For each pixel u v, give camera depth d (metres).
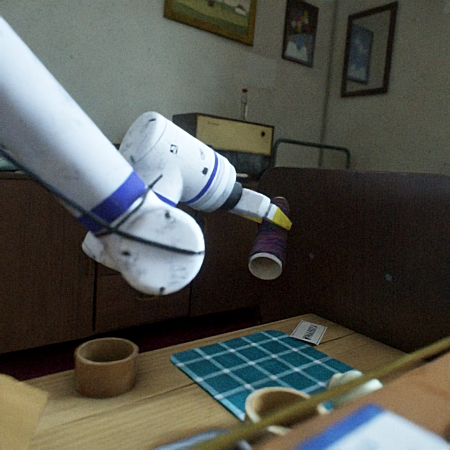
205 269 1.951
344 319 0.872
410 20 2.500
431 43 2.400
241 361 0.674
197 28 2.275
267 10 2.562
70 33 1.875
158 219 0.436
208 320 2.321
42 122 0.398
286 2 2.648
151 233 0.435
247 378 0.621
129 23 2.037
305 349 0.740
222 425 0.505
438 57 2.369
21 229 1.428
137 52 2.083
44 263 1.491
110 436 0.469
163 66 2.182
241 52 2.484
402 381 0.347
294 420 0.502
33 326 1.498
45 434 0.464
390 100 2.611
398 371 0.687
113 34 1.996
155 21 2.119
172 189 0.596
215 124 1.989
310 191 0.882
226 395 0.569
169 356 0.677
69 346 1.869
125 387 0.558
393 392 0.327
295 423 0.501
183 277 0.457
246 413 0.455
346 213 0.816
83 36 1.912
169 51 2.191
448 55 2.325
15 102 0.387
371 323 0.818
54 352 1.801
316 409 0.472
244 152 2.139
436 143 2.383
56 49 1.848
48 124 0.401
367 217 0.779
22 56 0.394
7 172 1.415
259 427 0.247
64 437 0.461
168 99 2.227
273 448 0.249
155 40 2.133
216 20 2.340
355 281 0.830
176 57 2.221
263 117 2.665
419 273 0.715
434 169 2.394
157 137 0.566
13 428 0.341
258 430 0.246
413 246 0.714
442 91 2.353
